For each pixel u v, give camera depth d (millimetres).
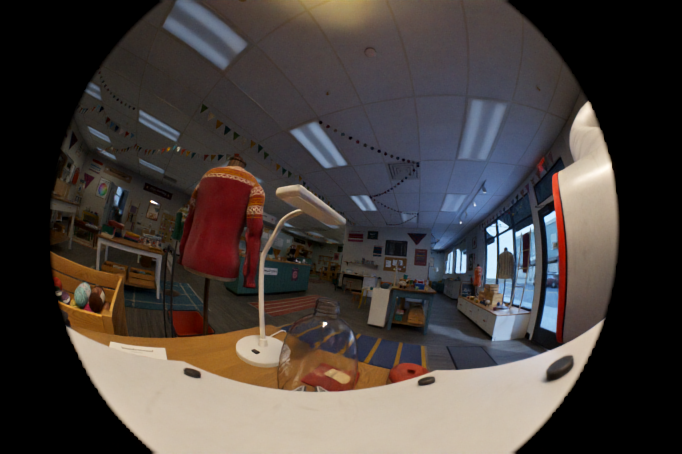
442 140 1766
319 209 387
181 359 204
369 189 3716
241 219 685
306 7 485
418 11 376
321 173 3331
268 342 427
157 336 741
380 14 506
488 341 1474
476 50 472
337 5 470
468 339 1741
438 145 1883
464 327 2303
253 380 255
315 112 1769
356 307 3989
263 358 338
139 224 3485
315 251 15470
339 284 7014
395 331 2421
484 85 762
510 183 1935
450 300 5430
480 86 801
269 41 799
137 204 3566
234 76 1142
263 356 346
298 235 13250
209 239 594
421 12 375
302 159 2893
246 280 657
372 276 5827
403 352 1644
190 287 2409
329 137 2219
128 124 1104
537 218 1350
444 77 920
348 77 1226
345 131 2061
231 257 630
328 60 1049
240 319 1952
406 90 1234
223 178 626
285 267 4269
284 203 5631
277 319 2352
